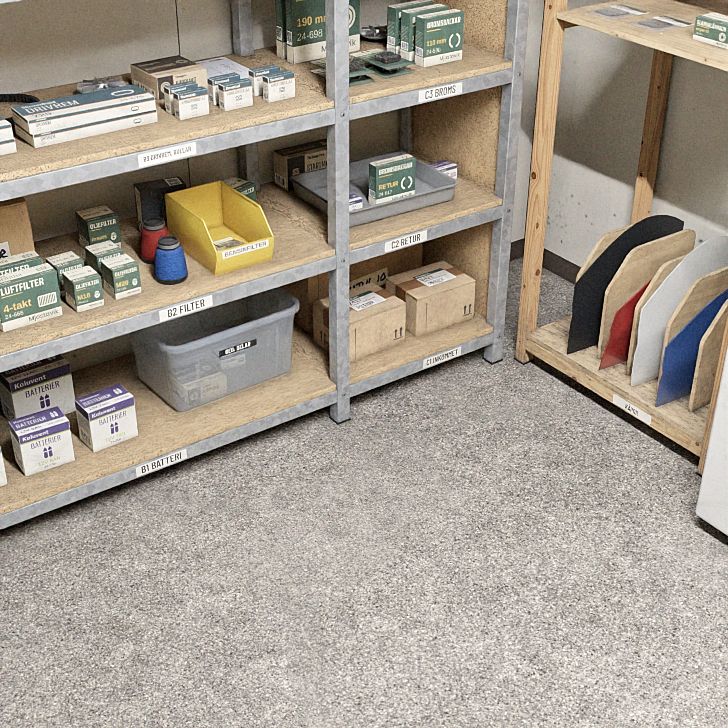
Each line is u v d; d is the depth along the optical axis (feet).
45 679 7.318
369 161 10.166
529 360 10.678
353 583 8.100
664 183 10.620
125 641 7.606
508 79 9.247
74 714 7.076
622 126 10.836
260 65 9.074
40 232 9.103
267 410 9.267
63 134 7.567
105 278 8.254
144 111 7.834
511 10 9.047
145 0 8.790
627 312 9.630
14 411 8.899
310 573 8.186
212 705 7.143
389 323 9.996
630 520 8.718
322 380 9.656
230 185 9.309
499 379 10.431
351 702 7.171
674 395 9.498
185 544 8.448
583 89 11.107
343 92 8.346
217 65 9.058
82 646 7.565
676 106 10.239
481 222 9.770
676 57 10.078
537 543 8.482
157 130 7.792
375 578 8.146
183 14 9.022
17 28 8.312
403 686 7.286
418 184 10.046
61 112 7.540
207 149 7.886
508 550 8.413
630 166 10.903
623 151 10.920
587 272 9.830
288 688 7.265
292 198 9.798
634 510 8.822
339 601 7.943
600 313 10.114
